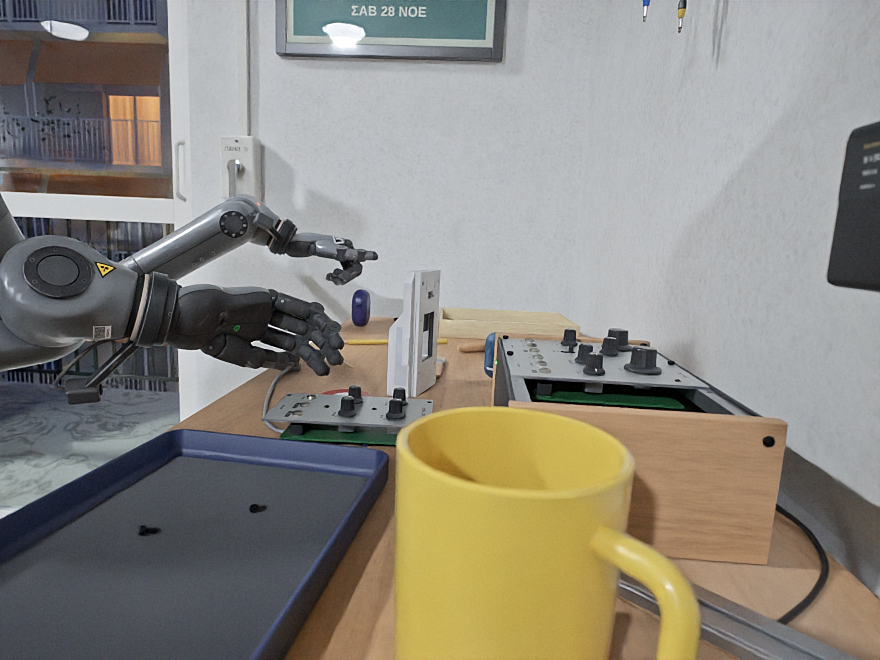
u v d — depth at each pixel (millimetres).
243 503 319
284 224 925
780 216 402
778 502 384
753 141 449
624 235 828
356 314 954
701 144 555
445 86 1210
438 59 1194
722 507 284
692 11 601
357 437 427
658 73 708
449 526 162
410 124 1228
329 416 426
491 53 1172
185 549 271
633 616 244
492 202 1242
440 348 822
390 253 1276
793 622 245
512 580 158
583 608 165
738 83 481
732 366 463
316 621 232
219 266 1310
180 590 240
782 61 412
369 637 224
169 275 853
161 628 217
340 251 934
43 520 281
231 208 844
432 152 1234
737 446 278
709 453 280
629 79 850
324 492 338
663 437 280
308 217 1277
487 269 1266
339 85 1226
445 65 1203
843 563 316
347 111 1233
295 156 1257
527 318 1076
